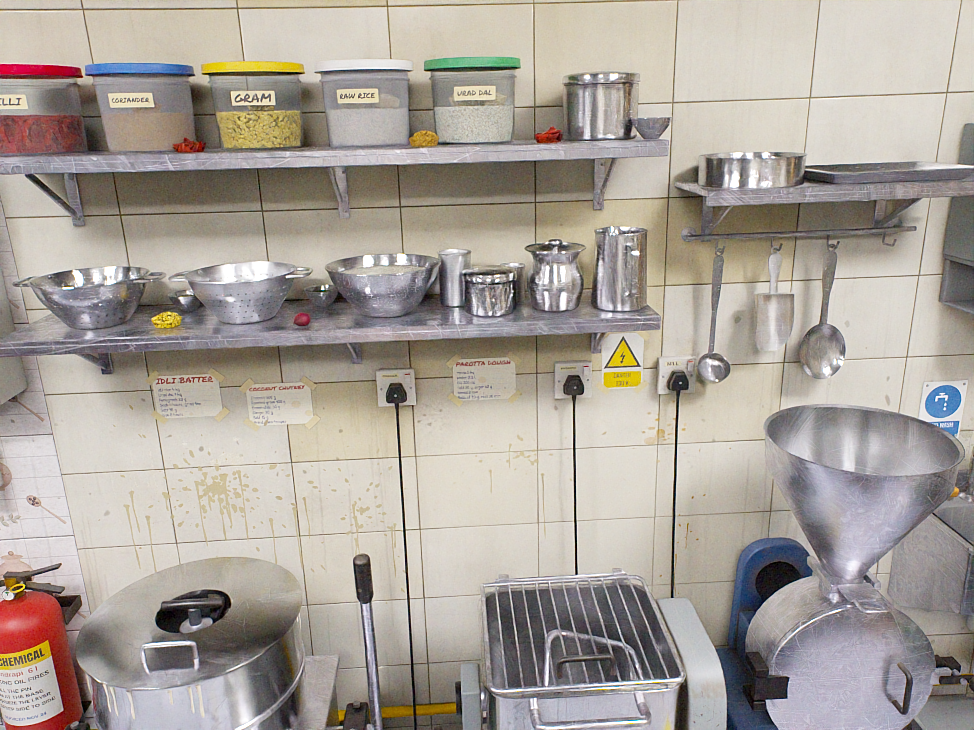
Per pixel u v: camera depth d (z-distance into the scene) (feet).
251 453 6.189
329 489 6.325
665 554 6.697
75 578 6.430
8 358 5.671
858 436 5.438
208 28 5.247
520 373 6.122
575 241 5.827
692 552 6.707
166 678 4.450
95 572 6.425
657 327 5.142
